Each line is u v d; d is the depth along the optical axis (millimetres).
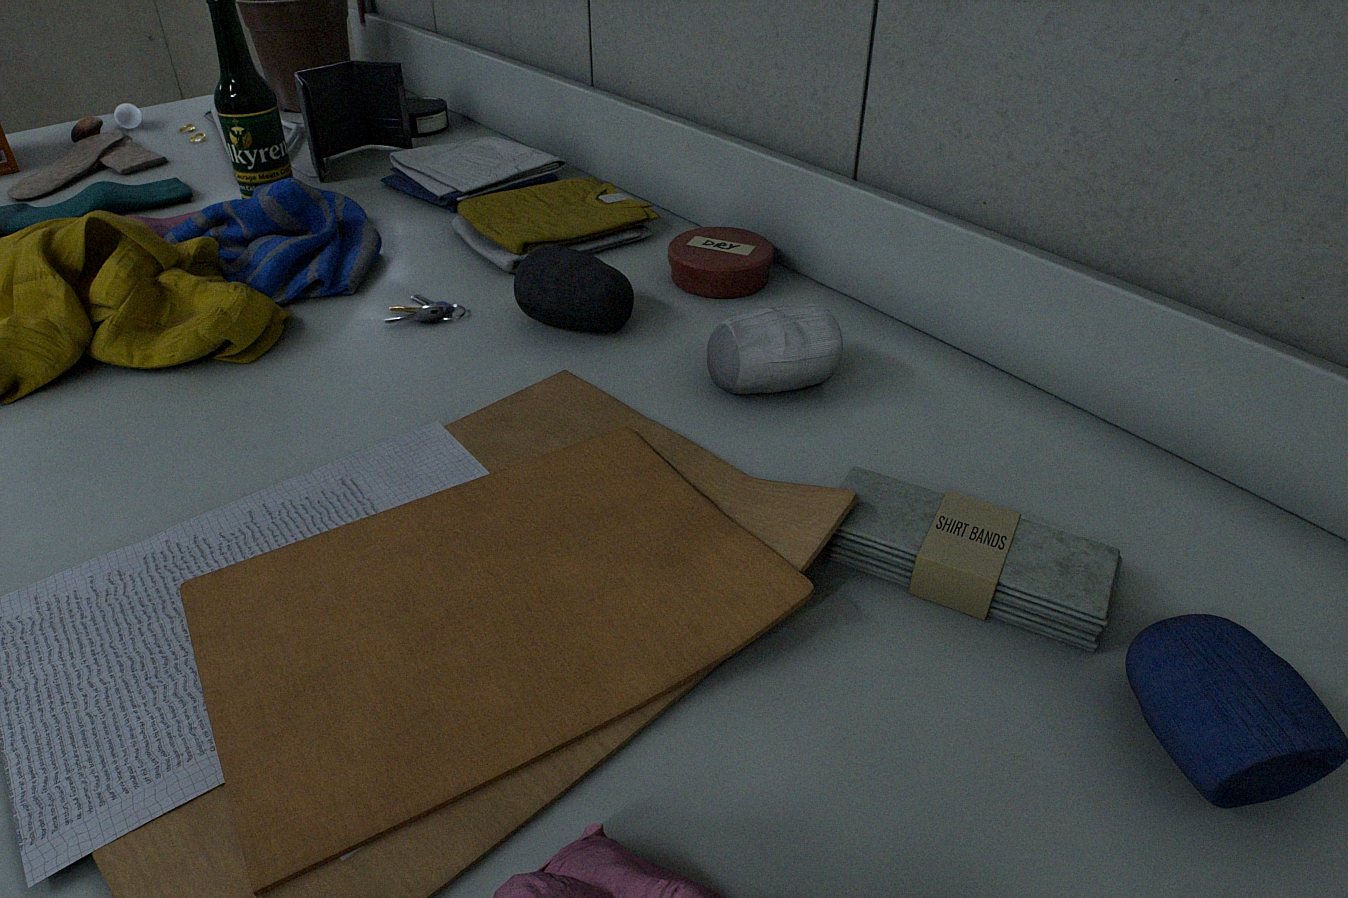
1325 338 517
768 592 468
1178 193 555
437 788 388
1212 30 502
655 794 397
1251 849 371
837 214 766
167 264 715
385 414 642
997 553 480
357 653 448
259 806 378
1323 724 361
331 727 412
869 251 754
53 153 1150
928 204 713
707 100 873
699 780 402
